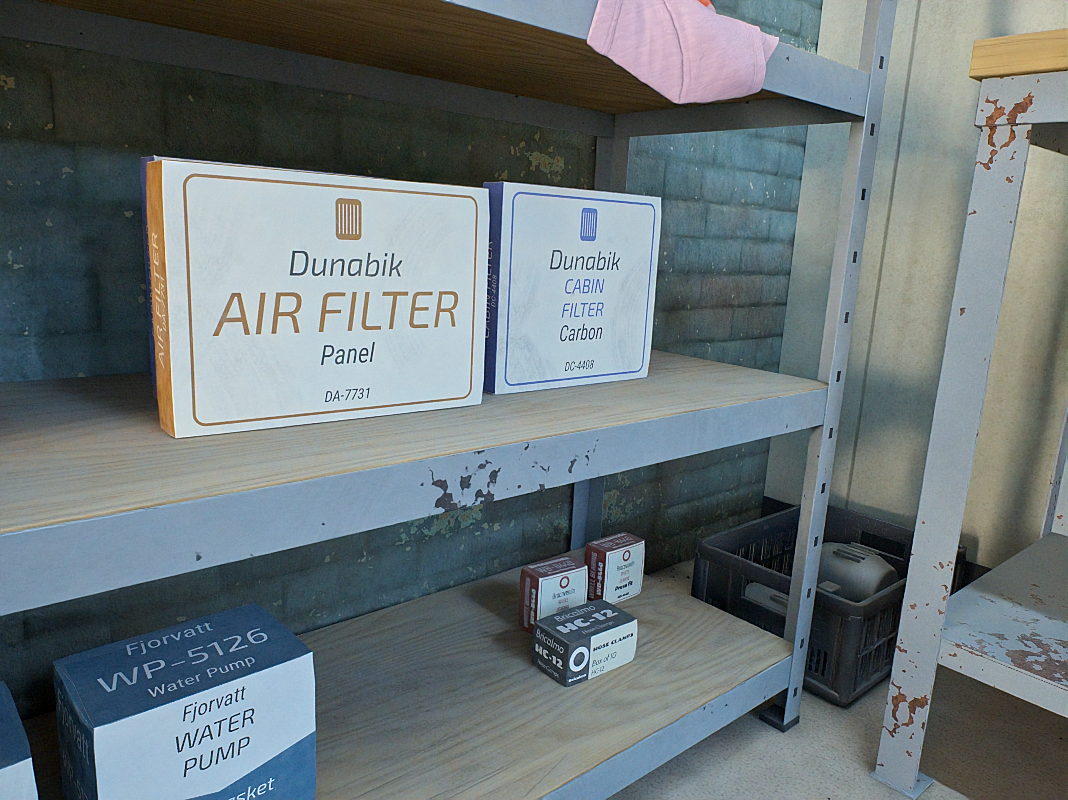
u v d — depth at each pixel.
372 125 1.025
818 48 1.636
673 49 0.688
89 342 0.860
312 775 0.760
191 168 0.596
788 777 1.027
